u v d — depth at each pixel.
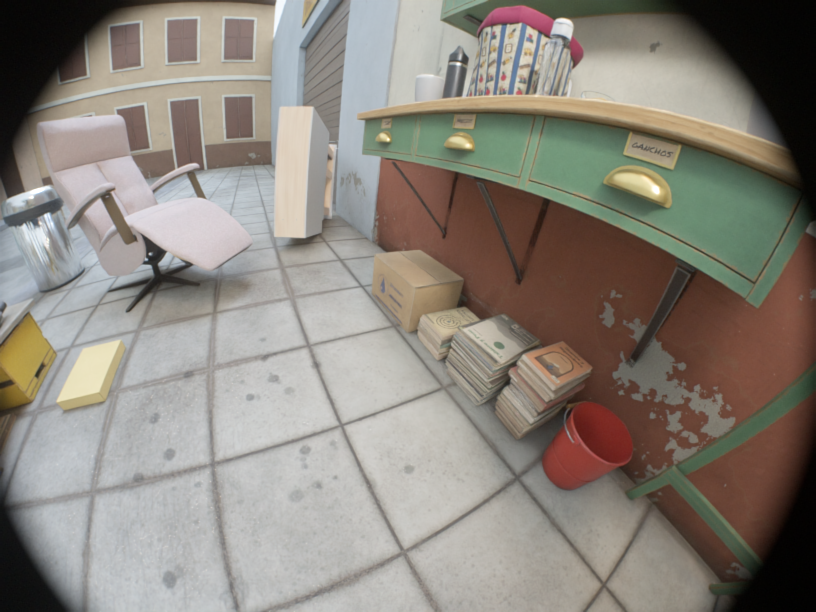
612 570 0.458
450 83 0.691
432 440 0.776
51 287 1.051
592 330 0.765
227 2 4.435
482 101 0.422
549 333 0.922
